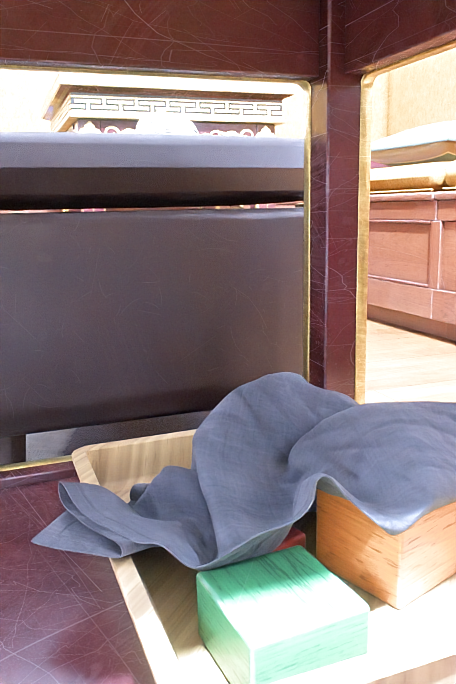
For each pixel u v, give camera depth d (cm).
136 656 33.2
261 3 53.8
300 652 28.7
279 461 43.9
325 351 60.5
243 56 54.1
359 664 26.6
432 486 33.2
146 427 100.5
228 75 55.3
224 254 70.2
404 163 185.7
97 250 65.5
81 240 64.7
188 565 32.9
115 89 127.0
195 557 35.8
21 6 47.7
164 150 67.2
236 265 71.0
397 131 285.2
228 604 30.3
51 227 63.5
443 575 37.9
